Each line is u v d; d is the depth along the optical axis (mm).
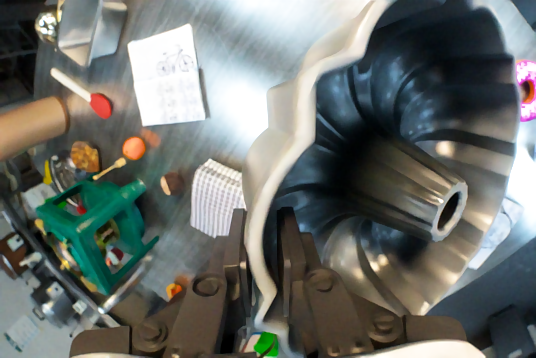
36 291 1363
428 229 126
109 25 403
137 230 625
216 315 57
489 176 186
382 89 191
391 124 188
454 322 54
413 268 223
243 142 492
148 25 437
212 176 477
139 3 419
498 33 103
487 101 163
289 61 398
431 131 219
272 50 398
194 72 435
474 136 190
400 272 220
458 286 483
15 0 990
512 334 1184
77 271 530
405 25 127
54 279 1519
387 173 151
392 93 192
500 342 1234
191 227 653
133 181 626
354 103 178
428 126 218
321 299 61
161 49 442
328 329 52
